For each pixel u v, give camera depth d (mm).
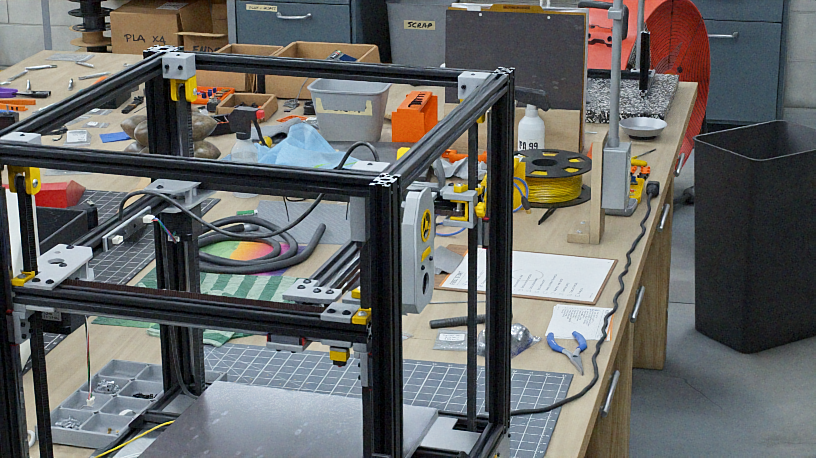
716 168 4452
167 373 2271
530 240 3136
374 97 3693
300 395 2131
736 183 4395
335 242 3130
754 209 4366
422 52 6820
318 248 3101
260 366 2578
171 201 1945
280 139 3792
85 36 7338
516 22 3595
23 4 7667
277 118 3981
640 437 4045
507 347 2119
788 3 6212
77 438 2315
